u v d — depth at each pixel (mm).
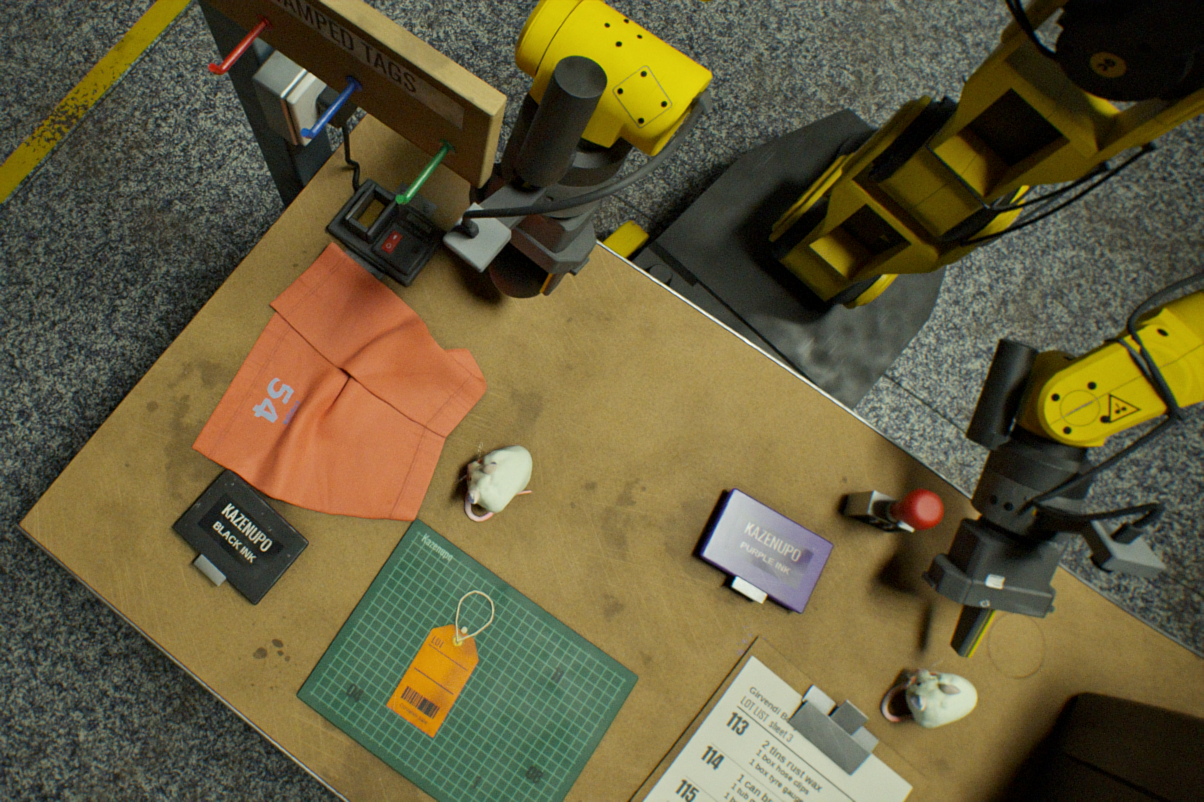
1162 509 563
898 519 768
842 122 1592
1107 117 825
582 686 788
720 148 1763
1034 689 784
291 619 808
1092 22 713
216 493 819
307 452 842
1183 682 788
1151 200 1735
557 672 791
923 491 727
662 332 880
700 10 1849
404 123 580
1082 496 665
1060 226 1719
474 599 808
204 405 862
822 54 1822
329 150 980
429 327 882
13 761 1459
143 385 867
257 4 573
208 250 1708
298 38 577
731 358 873
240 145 1768
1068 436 642
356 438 849
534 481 841
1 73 1814
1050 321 1664
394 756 773
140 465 846
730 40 1830
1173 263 1697
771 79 1805
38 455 1602
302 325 878
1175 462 1588
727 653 799
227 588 815
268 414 856
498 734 777
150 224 1722
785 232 1390
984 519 730
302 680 794
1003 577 699
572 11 550
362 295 886
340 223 896
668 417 857
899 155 1033
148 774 1456
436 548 820
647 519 831
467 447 850
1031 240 1710
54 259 1703
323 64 586
